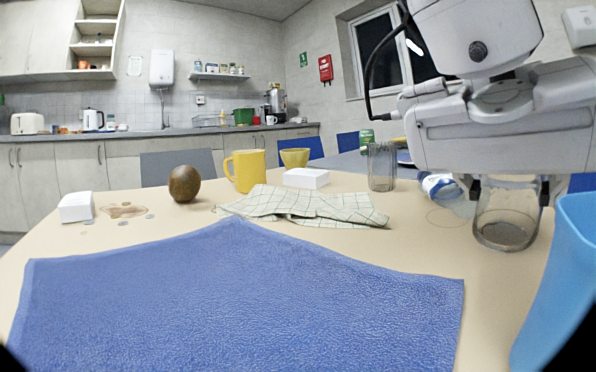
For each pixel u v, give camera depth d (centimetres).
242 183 44.0
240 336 8.6
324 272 15.8
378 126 174.5
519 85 8.6
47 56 96.0
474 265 10.6
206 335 8.3
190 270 16.0
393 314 9.0
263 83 267.1
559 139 5.3
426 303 8.9
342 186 44.2
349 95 209.4
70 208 20.4
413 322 7.6
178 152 86.7
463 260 12.0
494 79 12.1
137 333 6.7
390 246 18.5
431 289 10.0
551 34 49.4
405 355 5.3
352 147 155.1
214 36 230.0
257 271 16.6
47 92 113.7
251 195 38.3
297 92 268.9
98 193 37.0
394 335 7.1
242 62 250.9
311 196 37.0
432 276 11.2
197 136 157.7
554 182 6.4
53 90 118.7
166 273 14.8
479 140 11.3
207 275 15.4
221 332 8.8
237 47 247.9
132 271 13.7
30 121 82.3
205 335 8.3
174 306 10.6
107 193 38.1
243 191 44.0
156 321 8.5
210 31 227.1
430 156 16.2
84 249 14.8
